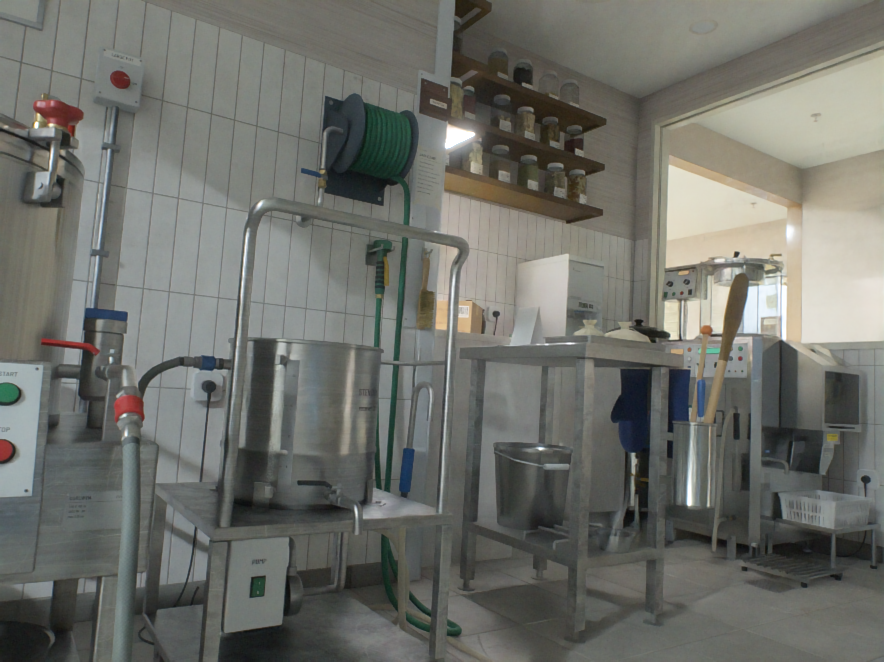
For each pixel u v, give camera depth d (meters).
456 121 2.625
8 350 0.883
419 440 2.298
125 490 0.700
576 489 1.815
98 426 1.017
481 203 3.641
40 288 0.933
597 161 4.164
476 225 3.616
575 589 1.782
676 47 3.754
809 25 3.465
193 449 1.892
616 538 1.867
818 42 3.435
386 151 2.030
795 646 1.843
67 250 1.000
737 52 3.769
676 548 3.010
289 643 1.331
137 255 1.834
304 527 1.159
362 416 1.348
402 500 1.449
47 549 0.768
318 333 2.119
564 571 2.497
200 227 1.932
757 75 3.707
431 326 2.347
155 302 1.854
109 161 1.781
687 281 3.726
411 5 2.371
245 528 1.103
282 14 2.100
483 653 1.664
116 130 1.798
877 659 1.781
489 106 3.704
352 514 1.258
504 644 1.732
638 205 4.327
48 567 0.768
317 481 1.216
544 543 1.948
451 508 2.517
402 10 2.349
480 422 2.248
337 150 2.063
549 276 3.484
